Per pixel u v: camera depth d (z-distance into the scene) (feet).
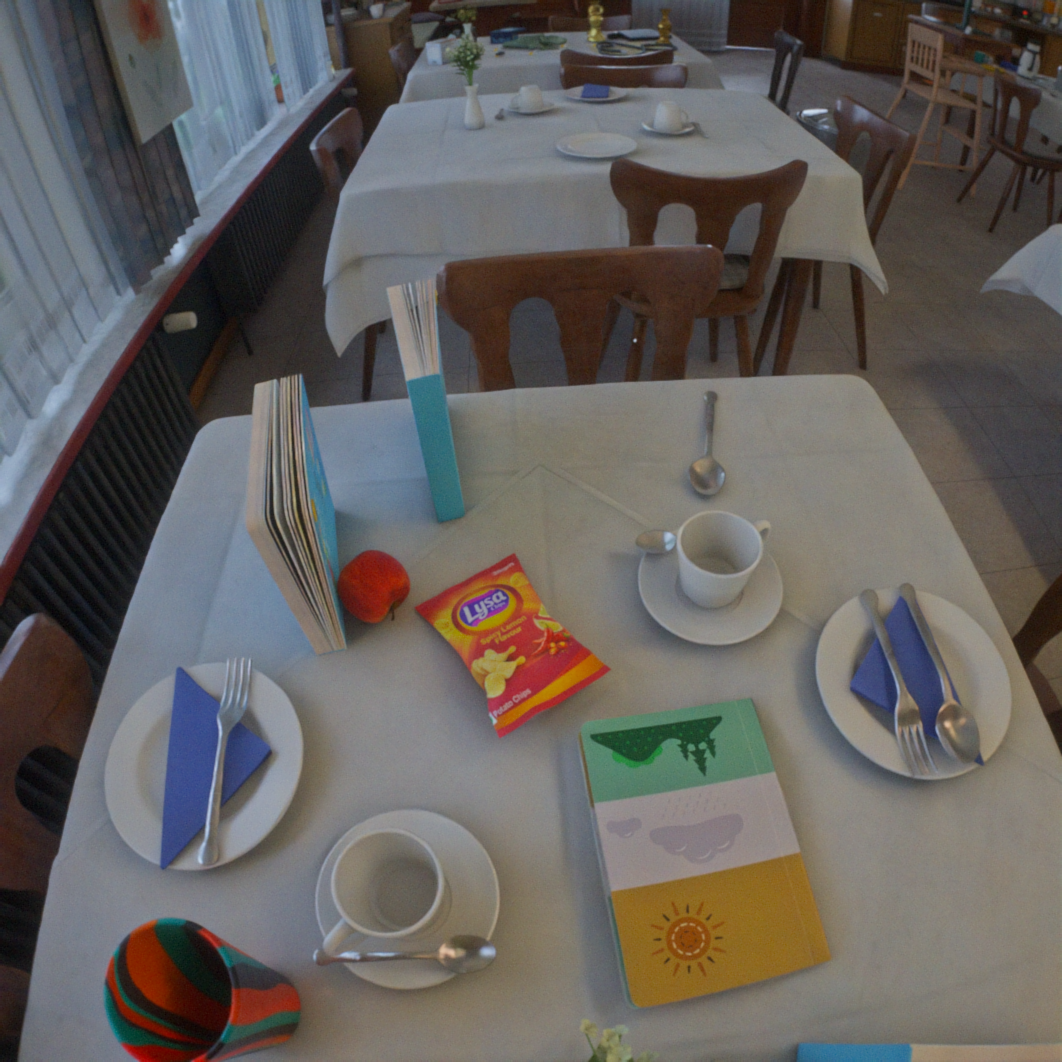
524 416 2.765
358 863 1.425
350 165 6.037
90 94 3.792
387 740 1.833
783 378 2.889
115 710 1.888
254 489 1.654
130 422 4.703
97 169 4.029
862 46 18.296
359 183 4.827
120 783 1.656
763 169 4.756
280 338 7.870
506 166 4.861
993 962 1.269
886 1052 0.821
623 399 2.816
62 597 3.880
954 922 1.362
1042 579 4.936
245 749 1.729
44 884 1.744
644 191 4.344
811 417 2.703
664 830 1.552
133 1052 0.870
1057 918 1.308
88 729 2.054
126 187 4.533
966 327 7.605
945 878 1.445
